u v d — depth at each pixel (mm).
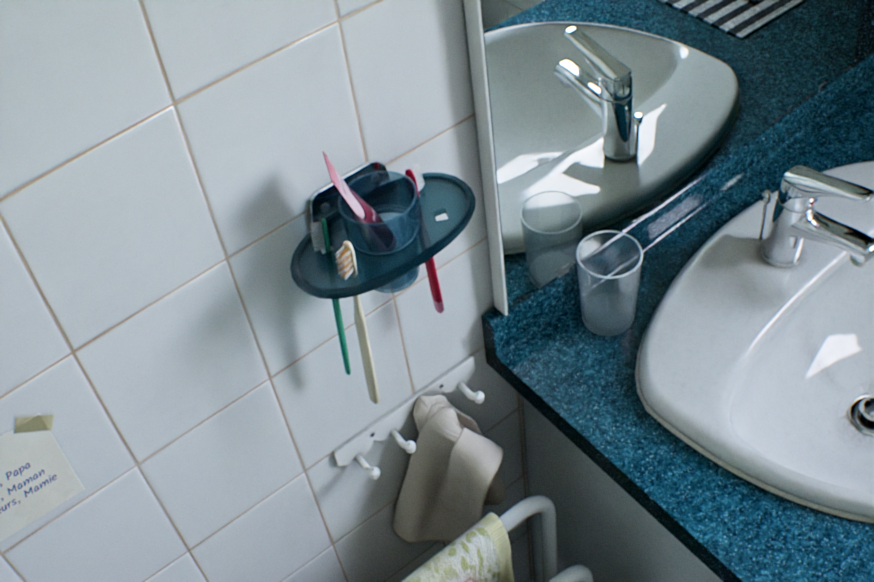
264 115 711
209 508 906
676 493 892
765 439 1031
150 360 762
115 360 737
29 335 671
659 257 1127
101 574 853
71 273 669
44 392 706
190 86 655
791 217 1001
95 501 800
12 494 732
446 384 1046
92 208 653
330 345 897
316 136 755
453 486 1052
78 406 736
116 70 610
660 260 1123
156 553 889
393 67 768
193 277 748
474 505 1047
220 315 787
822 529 838
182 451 841
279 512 982
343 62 733
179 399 805
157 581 911
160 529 875
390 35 748
